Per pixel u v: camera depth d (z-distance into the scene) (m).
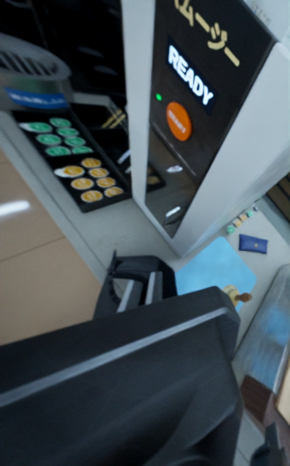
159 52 0.167
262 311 0.504
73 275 0.774
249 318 0.507
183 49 0.148
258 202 1.955
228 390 0.056
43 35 0.422
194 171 0.225
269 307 0.496
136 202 0.488
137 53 0.188
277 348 0.348
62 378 0.050
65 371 0.051
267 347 0.369
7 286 0.654
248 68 0.122
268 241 0.742
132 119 0.265
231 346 0.093
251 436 0.370
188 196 0.515
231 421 0.051
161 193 0.458
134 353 0.061
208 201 0.238
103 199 0.406
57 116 0.457
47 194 0.379
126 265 0.126
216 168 0.194
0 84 0.359
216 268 0.527
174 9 0.136
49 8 0.396
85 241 0.376
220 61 0.132
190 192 0.556
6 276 0.664
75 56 0.488
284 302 0.465
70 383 0.050
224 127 0.160
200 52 0.139
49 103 0.427
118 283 0.372
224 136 0.166
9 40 0.386
